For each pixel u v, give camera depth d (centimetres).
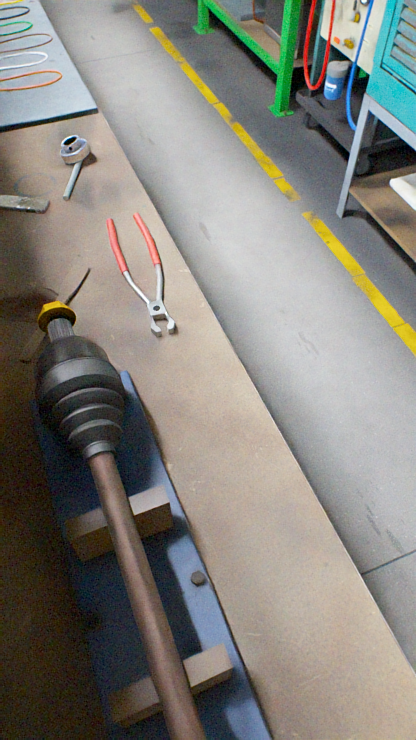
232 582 49.8
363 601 48.7
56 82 108.6
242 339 182.2
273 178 238.5
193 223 219.8
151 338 67.7
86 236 79.7
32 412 59.9
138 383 63.5
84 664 45.8
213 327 68.8
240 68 302.3
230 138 258.5
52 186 87.3
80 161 90.3
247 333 183.8
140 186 87.2
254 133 261.1
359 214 222.8
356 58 206.9
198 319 69.6
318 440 158.5
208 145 254.9
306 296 194.3
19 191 86.5
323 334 183.4
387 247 210.3
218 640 45.9
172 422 60.2
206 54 313.1
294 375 172.9
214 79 294.6
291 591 49.3
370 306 191.2
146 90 287.4
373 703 44.0
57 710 43.8
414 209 200.9
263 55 270.2
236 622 47.7
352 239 213.3
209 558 51.1
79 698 44.3
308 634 47.1
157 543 51.0
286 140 257.2
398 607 130.6
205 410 61.2
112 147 94.2
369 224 218.9
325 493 148.4
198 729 36.2
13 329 68.7
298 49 260.6
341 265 204.2
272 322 186.8
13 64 113.4
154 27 336.0
